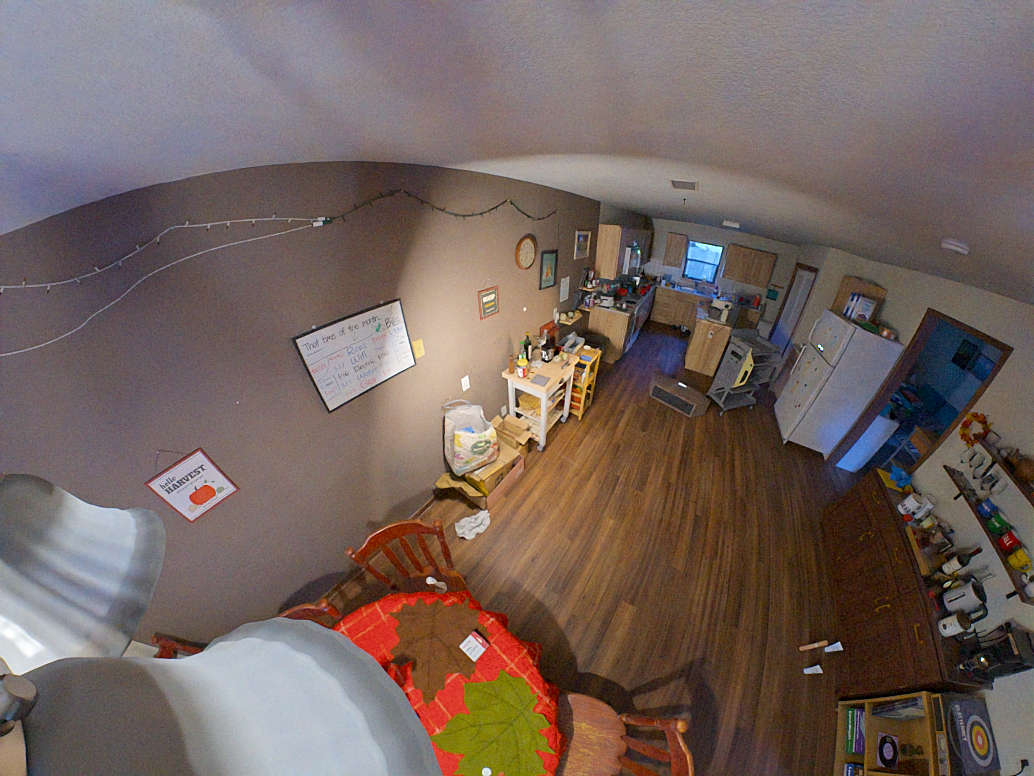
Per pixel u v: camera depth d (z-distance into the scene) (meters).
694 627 1.168
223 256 0.546
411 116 0.520
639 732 0.709
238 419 0.726
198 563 0.563
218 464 0.666
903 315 1.296
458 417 1.873
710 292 5.255
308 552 1.099
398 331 1.316
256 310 0.706
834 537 1.279
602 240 3.253
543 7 0.186
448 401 1.857
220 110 0.205
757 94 0.279
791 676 0.719
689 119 0.478
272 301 0.750
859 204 0.567
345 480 1.262
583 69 0.341
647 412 3.084
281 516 0.943
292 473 0.977
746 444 2.533
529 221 1.953
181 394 0.519
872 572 0.778
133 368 0.361
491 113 0.563
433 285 1.421
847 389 1.770
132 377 0.361
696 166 0.884
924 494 0.762
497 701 0.574
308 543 1.095
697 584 1.410
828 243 1.910
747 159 0.633
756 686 0.753
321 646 0.070
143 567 0.058
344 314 1.036
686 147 0.689
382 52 0.242
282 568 0.954
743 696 0.731
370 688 0.062
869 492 1.099
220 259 0.540
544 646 1.175
